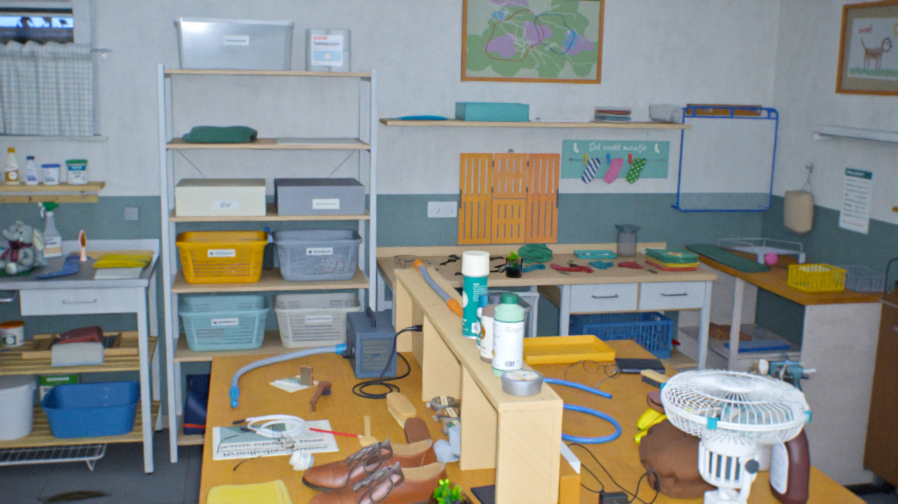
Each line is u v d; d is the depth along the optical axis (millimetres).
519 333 1896
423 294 2619
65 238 4402
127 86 4331
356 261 4368
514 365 1904
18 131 4230
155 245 4481
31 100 4220
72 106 4255
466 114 4445
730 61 4941
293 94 4499
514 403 1767
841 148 4453
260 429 2228
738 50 4939
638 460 2178
